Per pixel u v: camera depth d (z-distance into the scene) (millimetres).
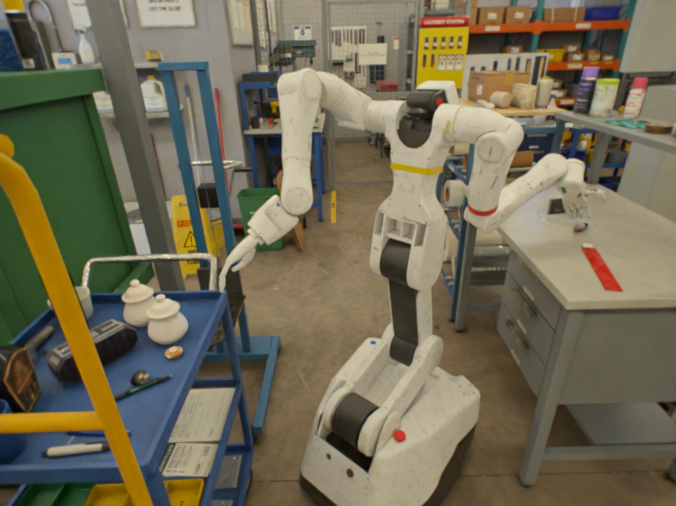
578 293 1215
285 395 2091
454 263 2700
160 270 2217
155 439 780
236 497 1412
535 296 1479
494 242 2780
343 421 1395
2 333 1329
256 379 2198
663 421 1664
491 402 2018
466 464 1723
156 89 3398
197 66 1585
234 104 3584
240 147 3750
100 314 1214
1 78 1241
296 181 1104
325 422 1450
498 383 2130
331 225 4096
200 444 1210
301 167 1109
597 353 1378
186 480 1078
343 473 1434
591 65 6143
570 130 3781
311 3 6670
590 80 1835
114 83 1799
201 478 1119
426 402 1533
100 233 1842
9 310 1320
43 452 784
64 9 3253
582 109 1892
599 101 1806
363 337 2495
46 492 1091
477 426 1893
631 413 1703
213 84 3510
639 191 2741
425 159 1198
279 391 2117
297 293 2965
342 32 6844
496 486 1634
